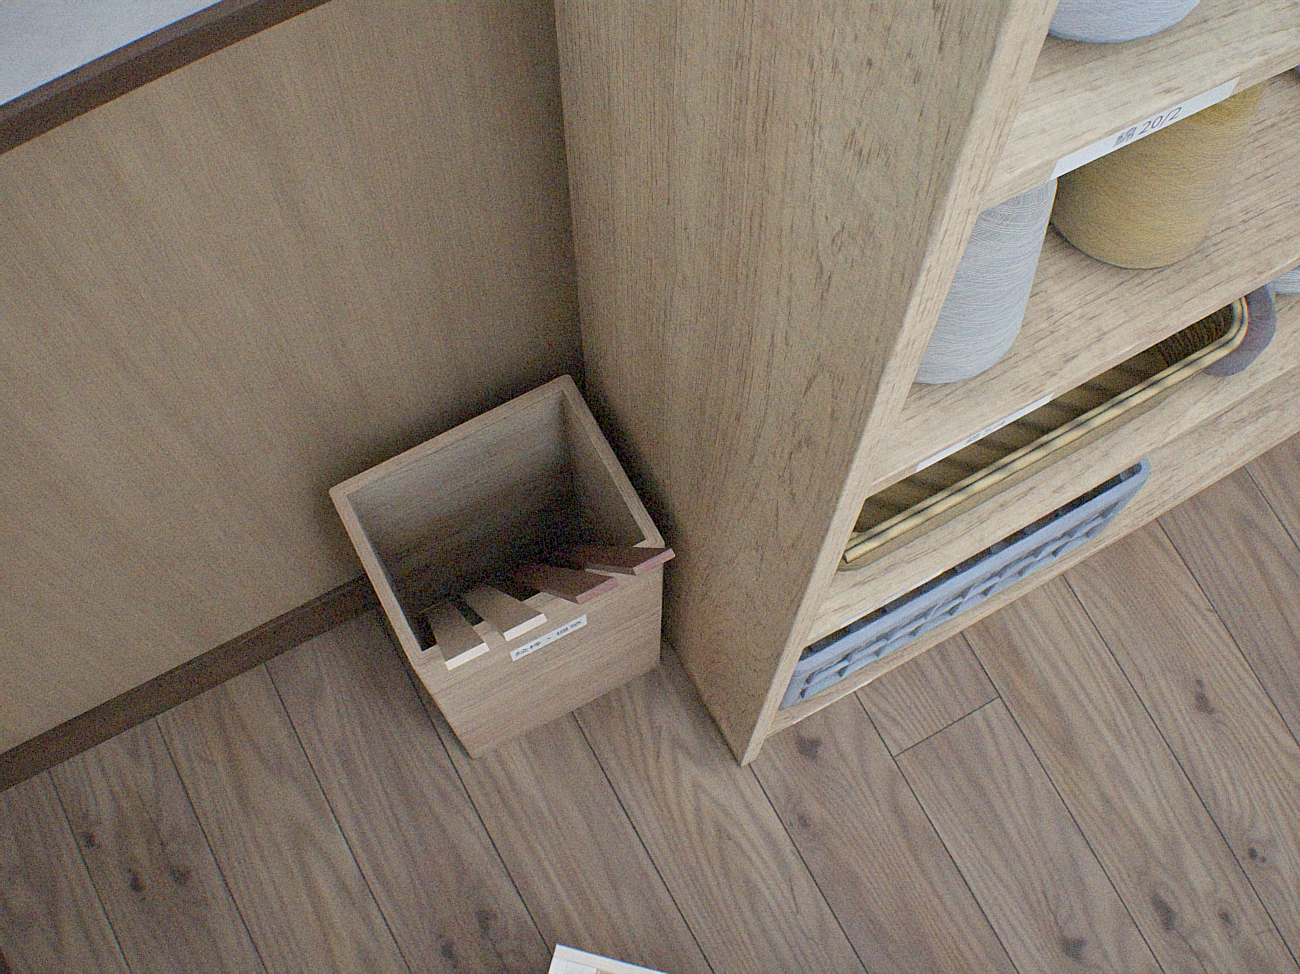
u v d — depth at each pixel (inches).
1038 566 55.97
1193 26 20.13
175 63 27.55
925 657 59.59
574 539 59.83
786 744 58.23
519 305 44.45
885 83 18.28
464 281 41.52
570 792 57.46
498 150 36.62
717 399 34.03
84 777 57.38
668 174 29.24
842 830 56.90
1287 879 55.84
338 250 36.87
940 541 42.42
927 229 19.21
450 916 55.54
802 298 25.23
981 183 18.35
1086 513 50.70
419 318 42.05
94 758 57.70
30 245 30.24
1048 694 58.97
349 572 56.27
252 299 36.75
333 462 47.30
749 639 43.74
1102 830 56.78
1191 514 61.97
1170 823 56.84
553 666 50.92
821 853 56.55
